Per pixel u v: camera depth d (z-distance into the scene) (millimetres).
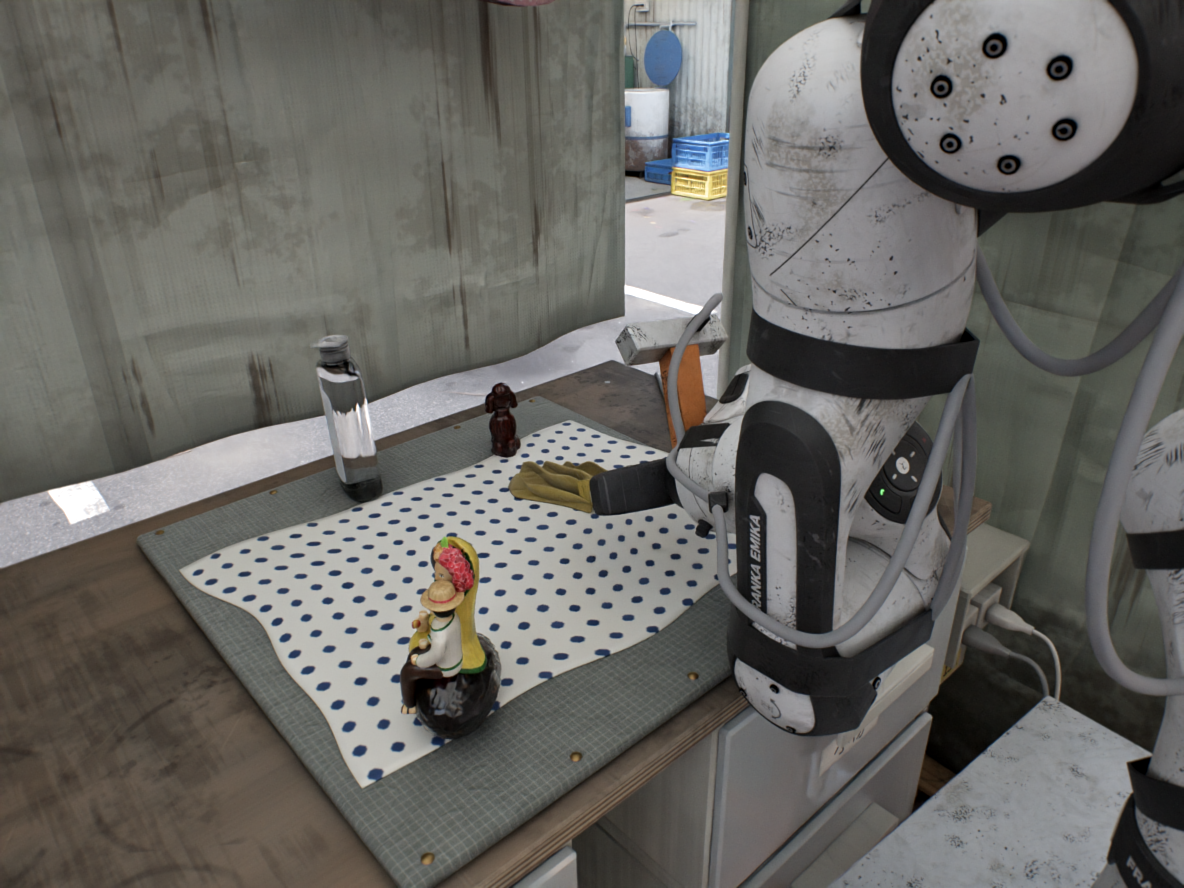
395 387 1137
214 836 515
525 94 1120
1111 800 691
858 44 346
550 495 840
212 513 838
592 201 1272
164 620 706
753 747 680
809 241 380
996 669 1107
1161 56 226
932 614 553
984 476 1041
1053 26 229
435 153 1070
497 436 926
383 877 490
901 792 984
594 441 968
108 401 891
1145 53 226
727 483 590
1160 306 297
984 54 239
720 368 1323
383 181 1038
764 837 754
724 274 1261
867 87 276
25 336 824
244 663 640
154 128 853
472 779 539
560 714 589
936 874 634
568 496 836
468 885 485
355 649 651
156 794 544
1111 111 238
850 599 536
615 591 714
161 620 706
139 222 868
